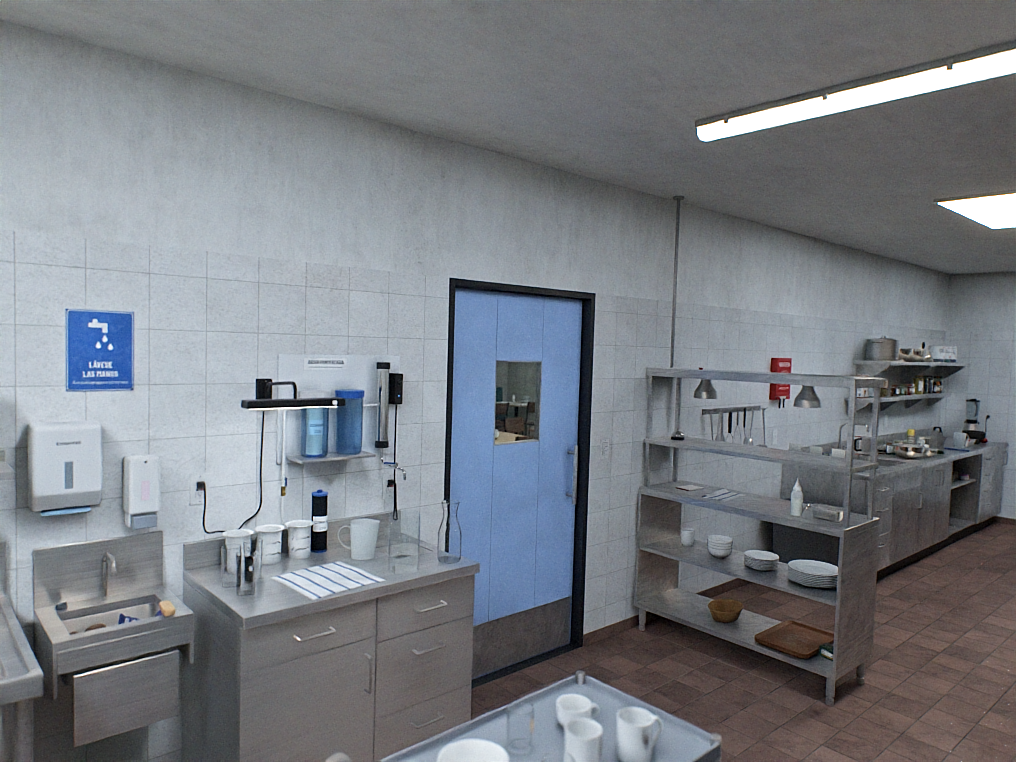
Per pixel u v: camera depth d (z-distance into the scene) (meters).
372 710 2.596
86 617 2.379
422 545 3.082
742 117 2.816
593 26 2.136
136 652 2.246
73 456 2.315
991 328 7.813
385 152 3.144
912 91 2.381
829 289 6.116
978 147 3.236
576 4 2.002
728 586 5.278
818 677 3.913
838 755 3.155
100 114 2.405
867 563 3.733
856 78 2.475
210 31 2.252
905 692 3.768
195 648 2.576
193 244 2.630
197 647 2.560
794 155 3.456
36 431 2.244
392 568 2.756
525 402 12.794
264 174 2.790
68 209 2.360
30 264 2.300
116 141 2.442
